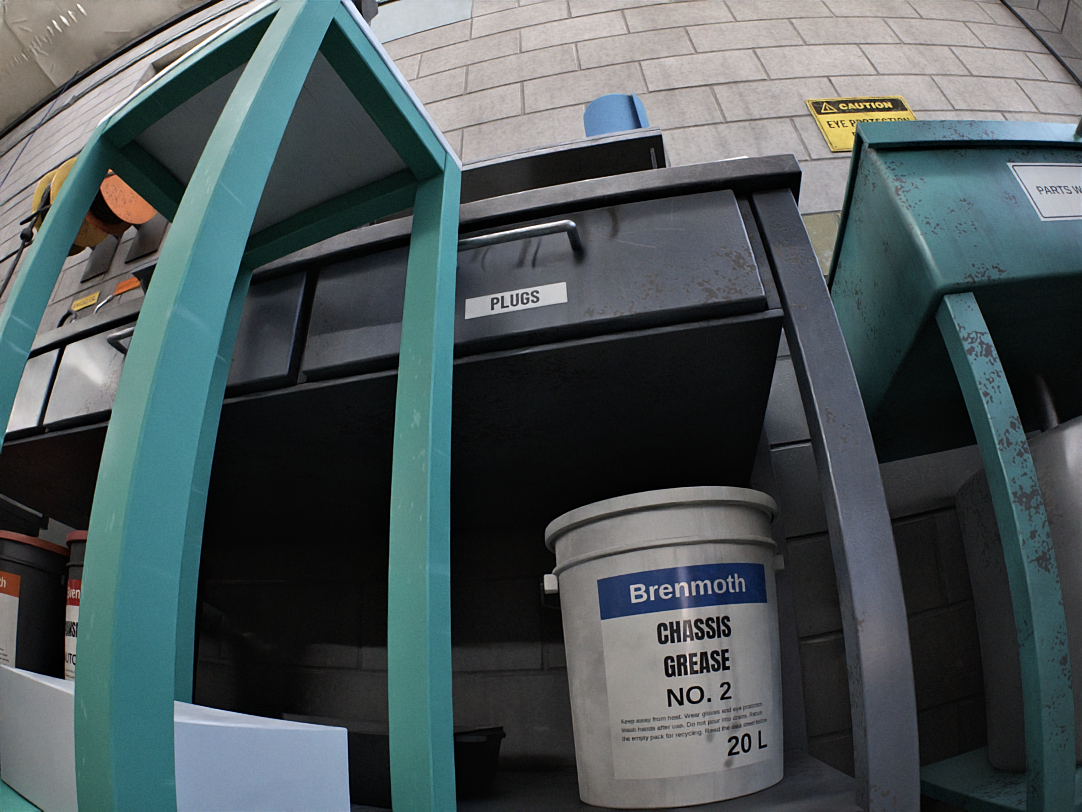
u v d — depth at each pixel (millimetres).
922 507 1093
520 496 1072
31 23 3239
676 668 638
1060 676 364
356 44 497
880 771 395
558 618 1177
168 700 211
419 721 402
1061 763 324
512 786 825
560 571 792
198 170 332
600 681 677
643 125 1460
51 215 470
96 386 796
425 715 403
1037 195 569
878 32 1770
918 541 1065
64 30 3422
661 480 1034
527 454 906
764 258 650
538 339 662
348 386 708
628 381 725
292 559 1361
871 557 483
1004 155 606
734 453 945
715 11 1976
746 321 622
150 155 605
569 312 649
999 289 549
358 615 1268
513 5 2271
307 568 1342
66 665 814
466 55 2142
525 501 1098
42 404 825
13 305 414
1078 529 509
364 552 1330
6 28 3179
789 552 1128
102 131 525
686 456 944
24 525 1291
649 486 1058
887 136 638
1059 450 555
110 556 215
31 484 1026
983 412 501
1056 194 562
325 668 1227
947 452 1125
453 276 614
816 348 584
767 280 637
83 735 181
